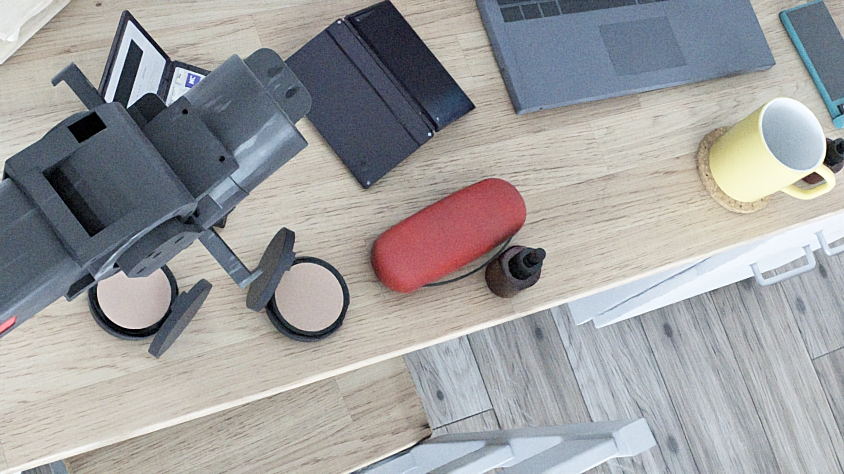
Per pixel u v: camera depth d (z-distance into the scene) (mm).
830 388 2095
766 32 1294
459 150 1104
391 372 1322
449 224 1031
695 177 1193
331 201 1041
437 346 1847
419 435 1310
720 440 1978
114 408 918
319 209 1034
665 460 1928
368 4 1119
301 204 1030
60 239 506
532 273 1027
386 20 1097
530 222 1107
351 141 1052
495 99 1136
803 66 1299
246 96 588
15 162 504
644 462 1913
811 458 2033
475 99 1128
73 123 521
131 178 523
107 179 519
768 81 1272
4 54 959
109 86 933
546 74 1147
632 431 938
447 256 1020
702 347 2023
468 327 1050
